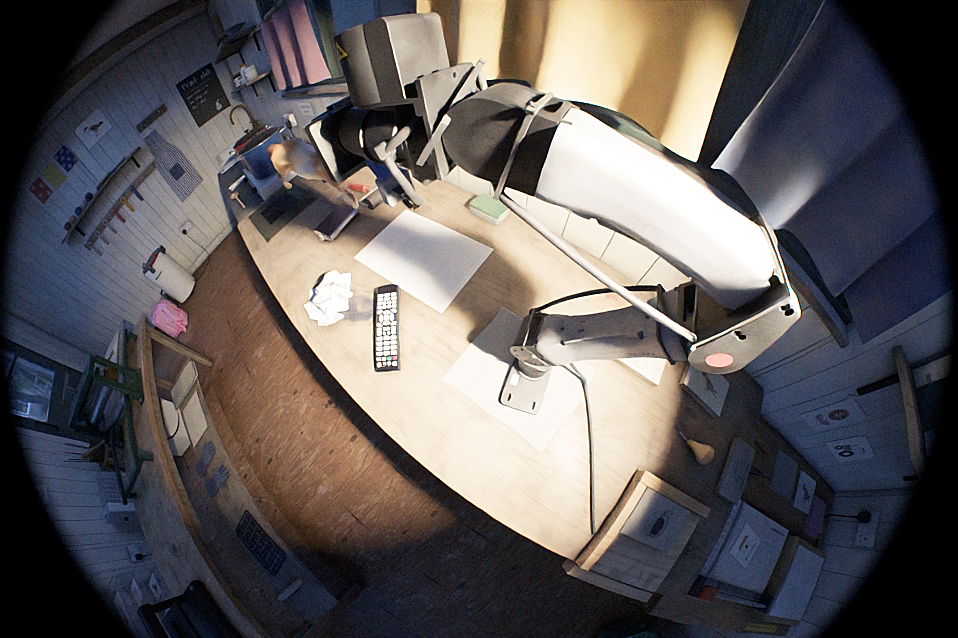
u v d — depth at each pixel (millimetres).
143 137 619
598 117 366
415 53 104
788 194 142
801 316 251
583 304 553
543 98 119
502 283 581
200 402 999
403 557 882
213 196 1663
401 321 539
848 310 148
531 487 382
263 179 882
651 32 152
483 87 152
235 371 1333
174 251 1483
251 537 658
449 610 714
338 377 479
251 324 1516
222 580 239
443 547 924
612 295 563
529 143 126
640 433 414
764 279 94
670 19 116
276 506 936
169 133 844
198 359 1205
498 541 942
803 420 312
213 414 1158
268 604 526
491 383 476
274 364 1377
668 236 123
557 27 195
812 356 249
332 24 468
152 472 344
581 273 593
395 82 110
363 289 579
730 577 204
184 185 1254
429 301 560
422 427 438
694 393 425
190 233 1595
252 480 989
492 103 113
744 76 163
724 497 297
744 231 102
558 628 611
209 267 1839
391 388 472
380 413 448
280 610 526
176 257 1533
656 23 135
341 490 1047
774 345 340
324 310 532
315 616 481
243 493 785
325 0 365
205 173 1439
